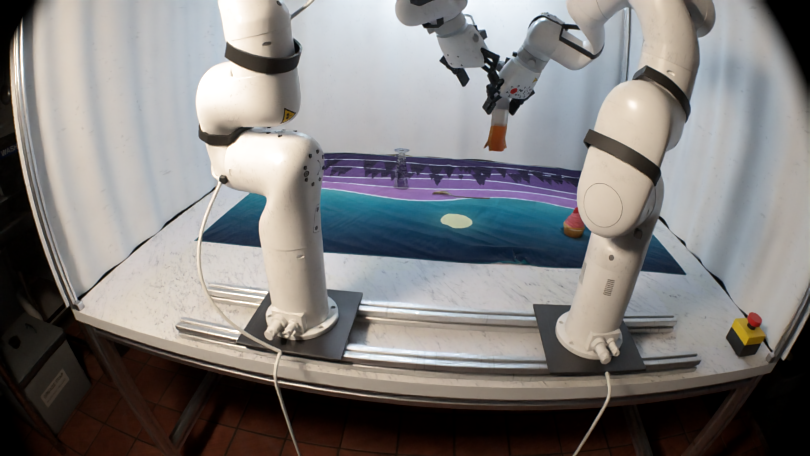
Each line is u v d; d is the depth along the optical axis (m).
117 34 0.691
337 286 0.798
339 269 0.857
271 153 0.479
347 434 1.320
